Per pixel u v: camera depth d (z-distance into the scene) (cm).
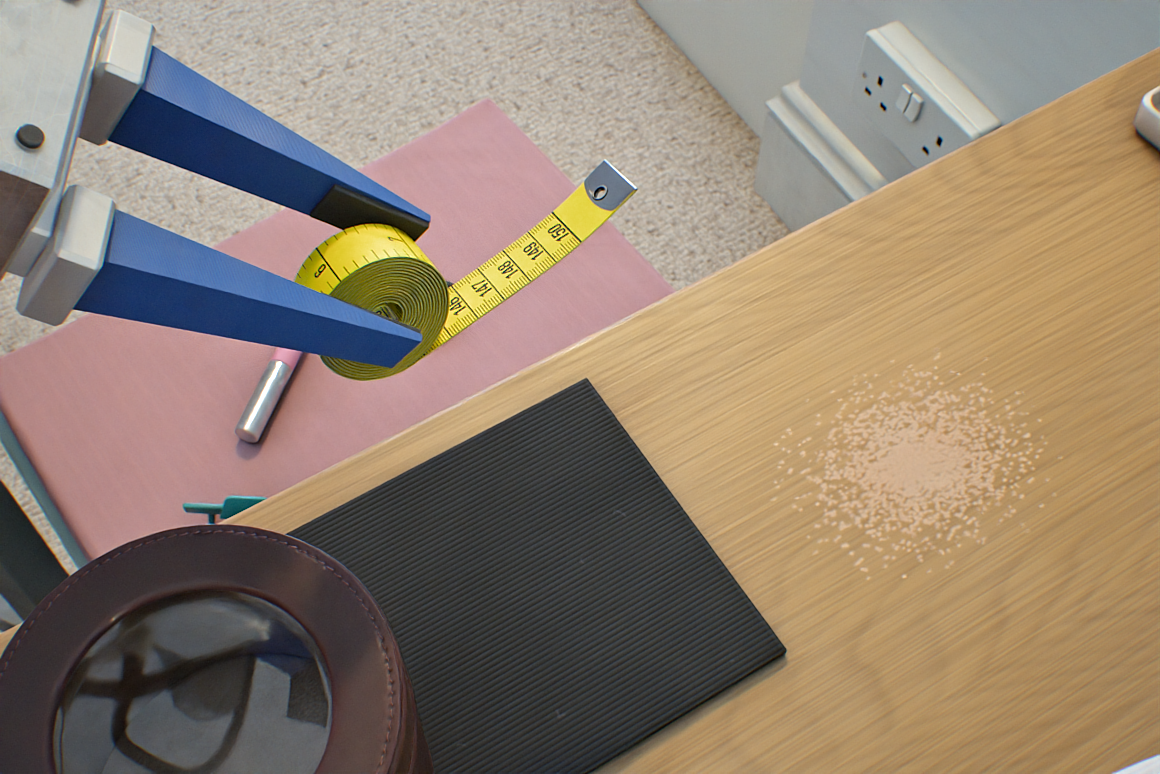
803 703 50.4
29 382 92.5
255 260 97.8
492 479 54.7
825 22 136.6
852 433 56.3
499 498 54.2
